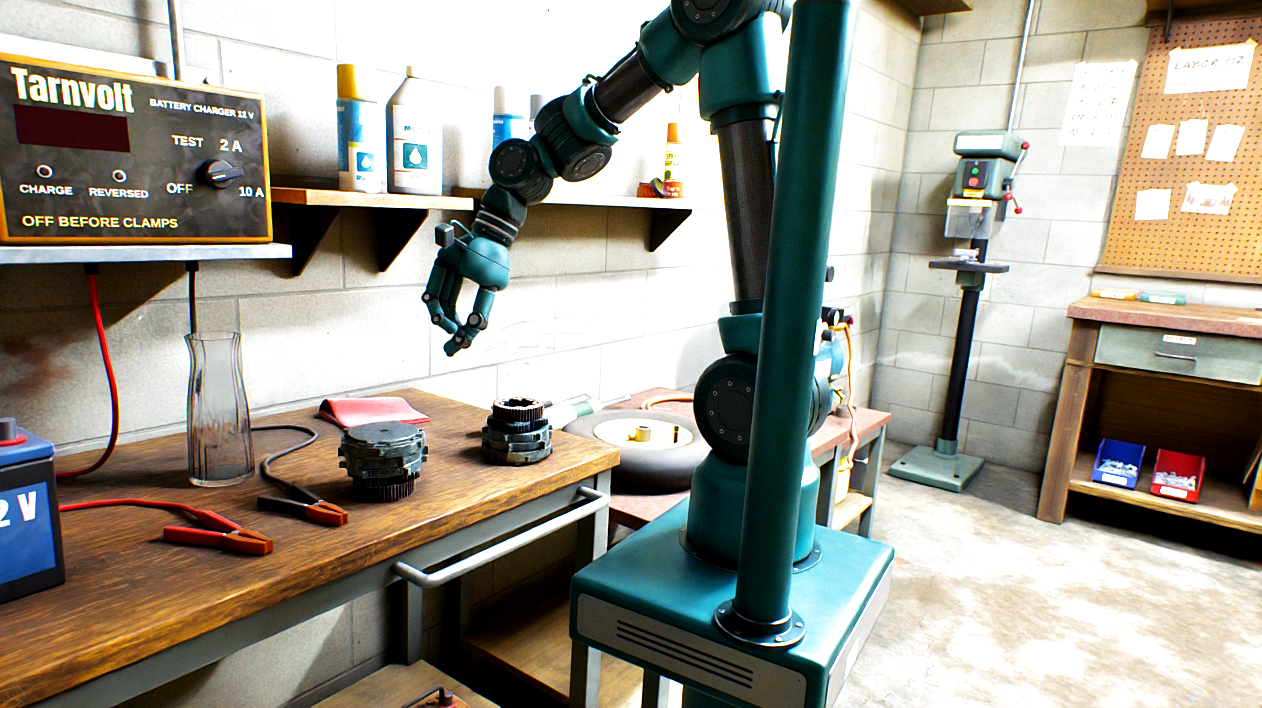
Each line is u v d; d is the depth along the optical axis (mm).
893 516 3125
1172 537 3084
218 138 1043
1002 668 2119
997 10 3584
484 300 1022
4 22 1004
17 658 666
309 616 872
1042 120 3537
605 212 2046
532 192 1034
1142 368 2873
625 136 2058
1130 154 3348
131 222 978
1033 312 3669
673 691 1647
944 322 3917
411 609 1664
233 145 1059
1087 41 3397
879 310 4052
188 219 1030
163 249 1003
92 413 1156
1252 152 3116
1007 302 3729
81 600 757
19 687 644
